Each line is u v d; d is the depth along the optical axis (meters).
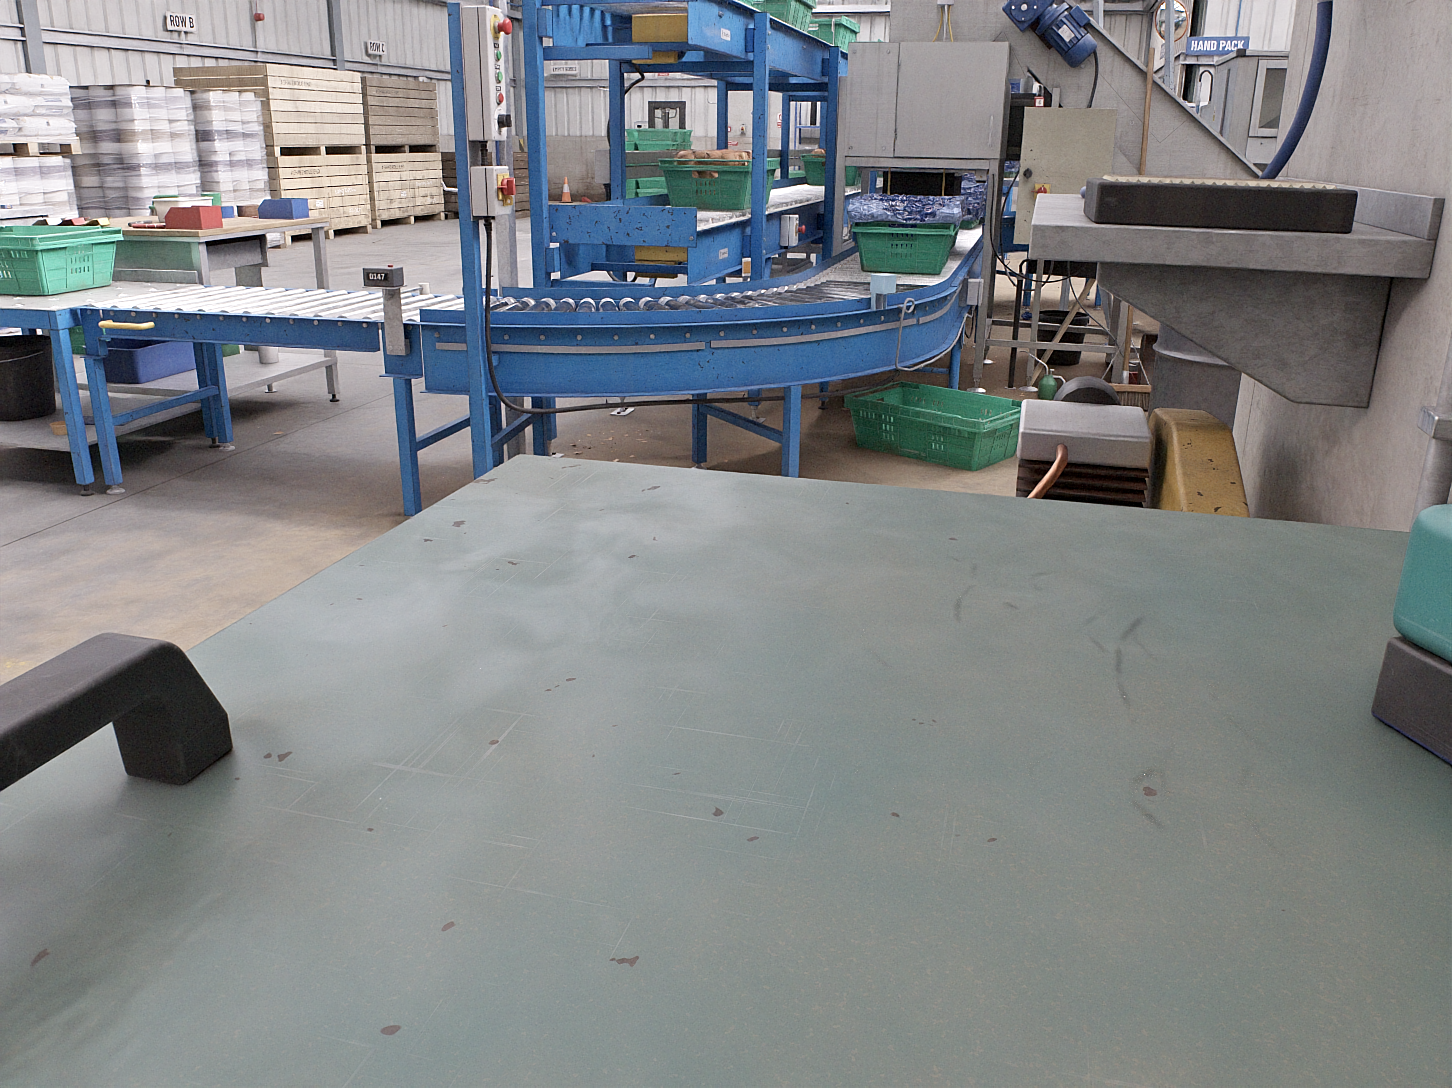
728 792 0.310
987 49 4.800
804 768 0.323
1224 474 1.044
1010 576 0.467
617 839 0.289
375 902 0.263
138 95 9.742
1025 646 0.402
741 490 0.578
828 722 0.348
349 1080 0.212
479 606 0.432
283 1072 0.213
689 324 3.194
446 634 0.407
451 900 0.264
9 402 3.907
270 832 0.289
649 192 18.342
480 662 0.386
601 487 0.581
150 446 4.243
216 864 0.275
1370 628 0.419
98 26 11.630
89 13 11.495
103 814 0.295
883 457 4.183
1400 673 0.339
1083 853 0.284
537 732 0.341
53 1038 0.220
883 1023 0.228
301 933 0.252
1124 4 17.992
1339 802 0.306
